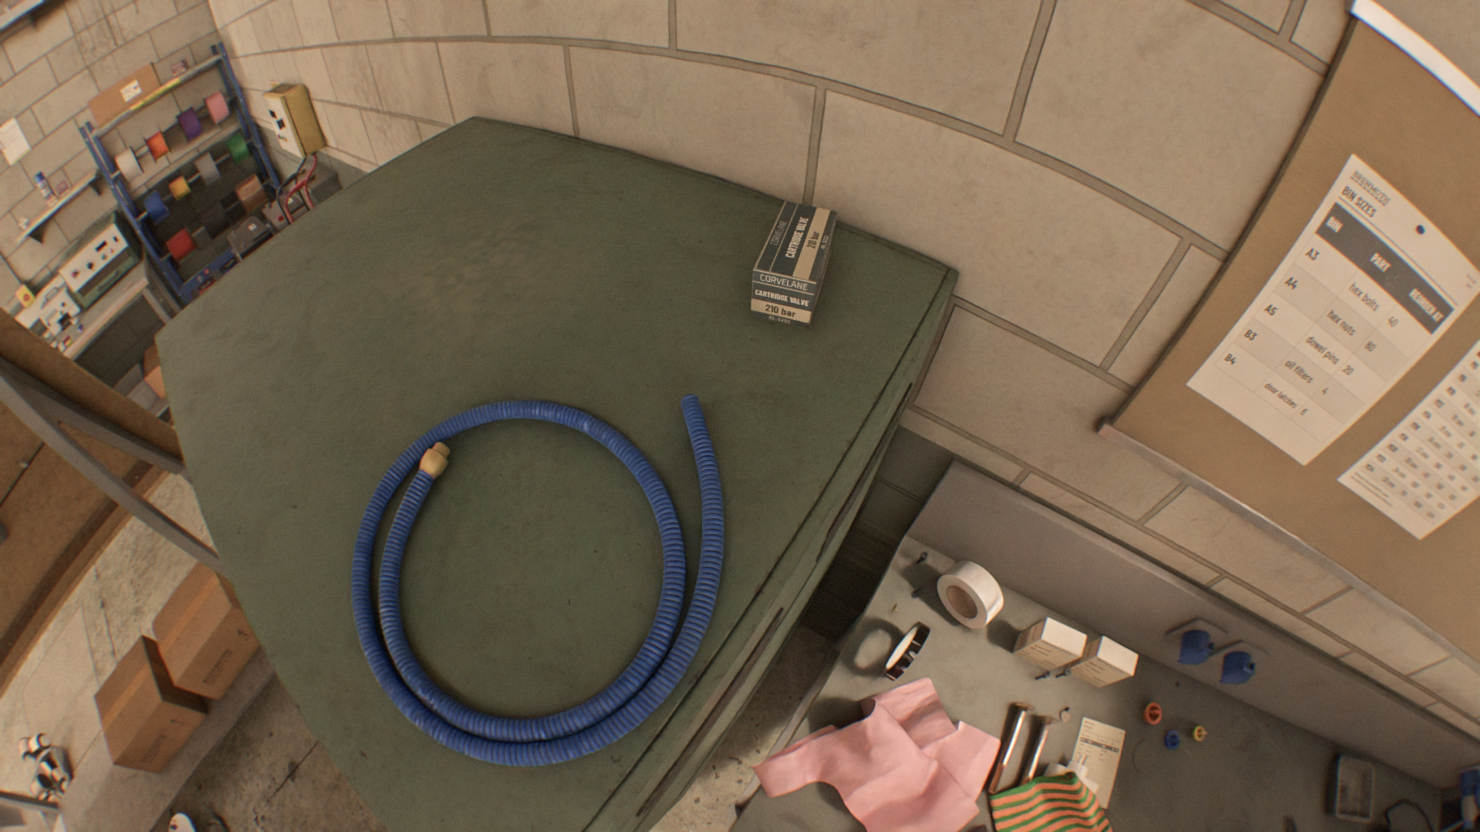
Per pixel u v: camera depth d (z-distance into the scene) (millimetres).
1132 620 700
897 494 883
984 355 601
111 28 947
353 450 362
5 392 307
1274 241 295
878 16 406
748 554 334
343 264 527
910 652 687
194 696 916
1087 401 547
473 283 500
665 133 644
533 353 439
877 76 450
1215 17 233
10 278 892
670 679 268
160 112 1455
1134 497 582
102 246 1266
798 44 468
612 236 554
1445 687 282
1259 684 583
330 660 253
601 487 361
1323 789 452
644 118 644
